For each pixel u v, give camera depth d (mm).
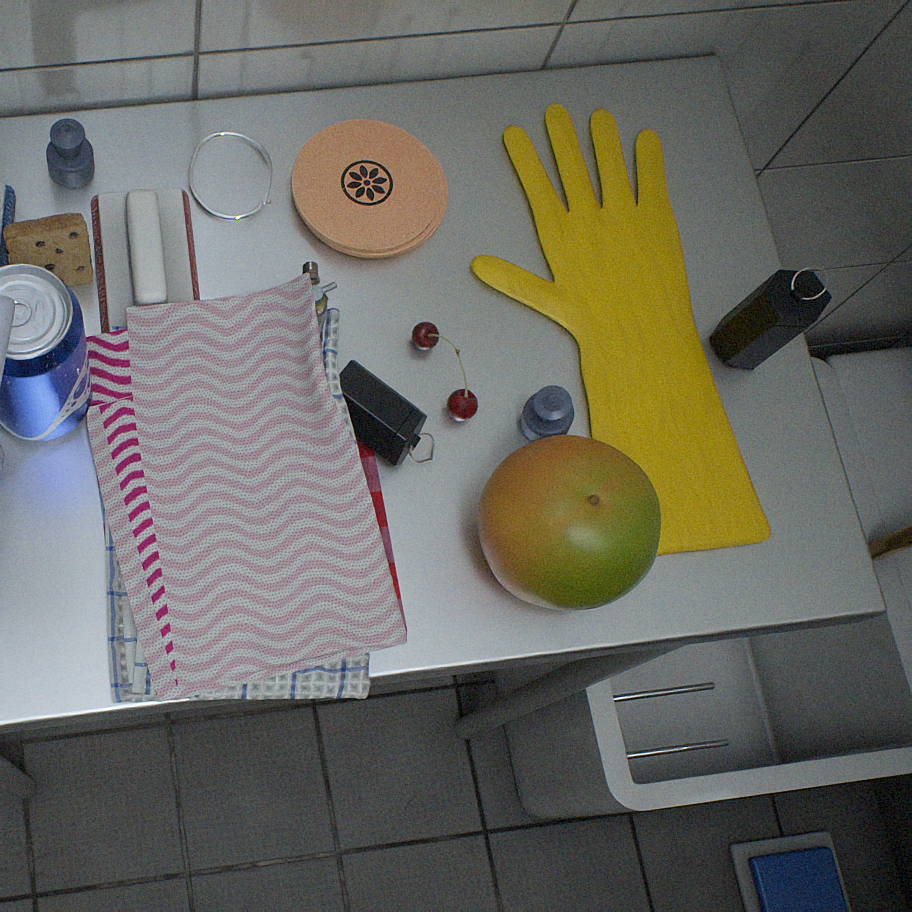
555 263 746
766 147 934
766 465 719
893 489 1307
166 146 763
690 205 769
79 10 685
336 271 743
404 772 1513
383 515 698
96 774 1494
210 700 666
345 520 677
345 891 1469
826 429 728
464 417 705
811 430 727
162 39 718
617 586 620
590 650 683
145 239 689
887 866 1507
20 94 750
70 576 679
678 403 721
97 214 729
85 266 715
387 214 739
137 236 690
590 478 611
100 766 1497
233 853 1475
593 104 788
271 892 1463
